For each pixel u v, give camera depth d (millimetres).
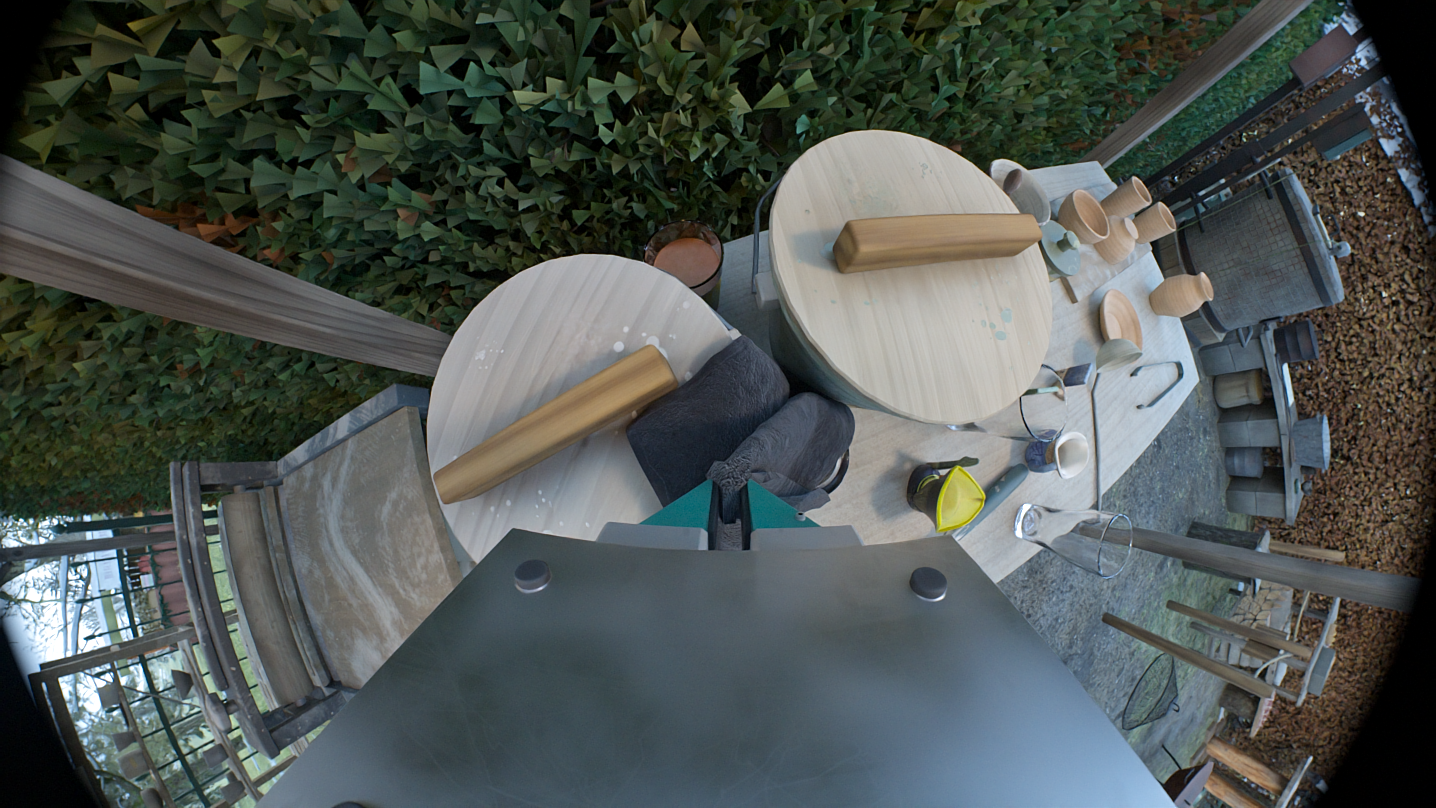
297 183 208
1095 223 386
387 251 586
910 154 223
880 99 451
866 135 228
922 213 213
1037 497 387
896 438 424
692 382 196
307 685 277
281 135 155
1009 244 177
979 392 190
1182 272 581
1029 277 199
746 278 474
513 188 447
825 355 202
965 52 345
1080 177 472
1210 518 812
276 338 197
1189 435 944
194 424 332
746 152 538
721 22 312
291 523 412
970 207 212
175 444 311
